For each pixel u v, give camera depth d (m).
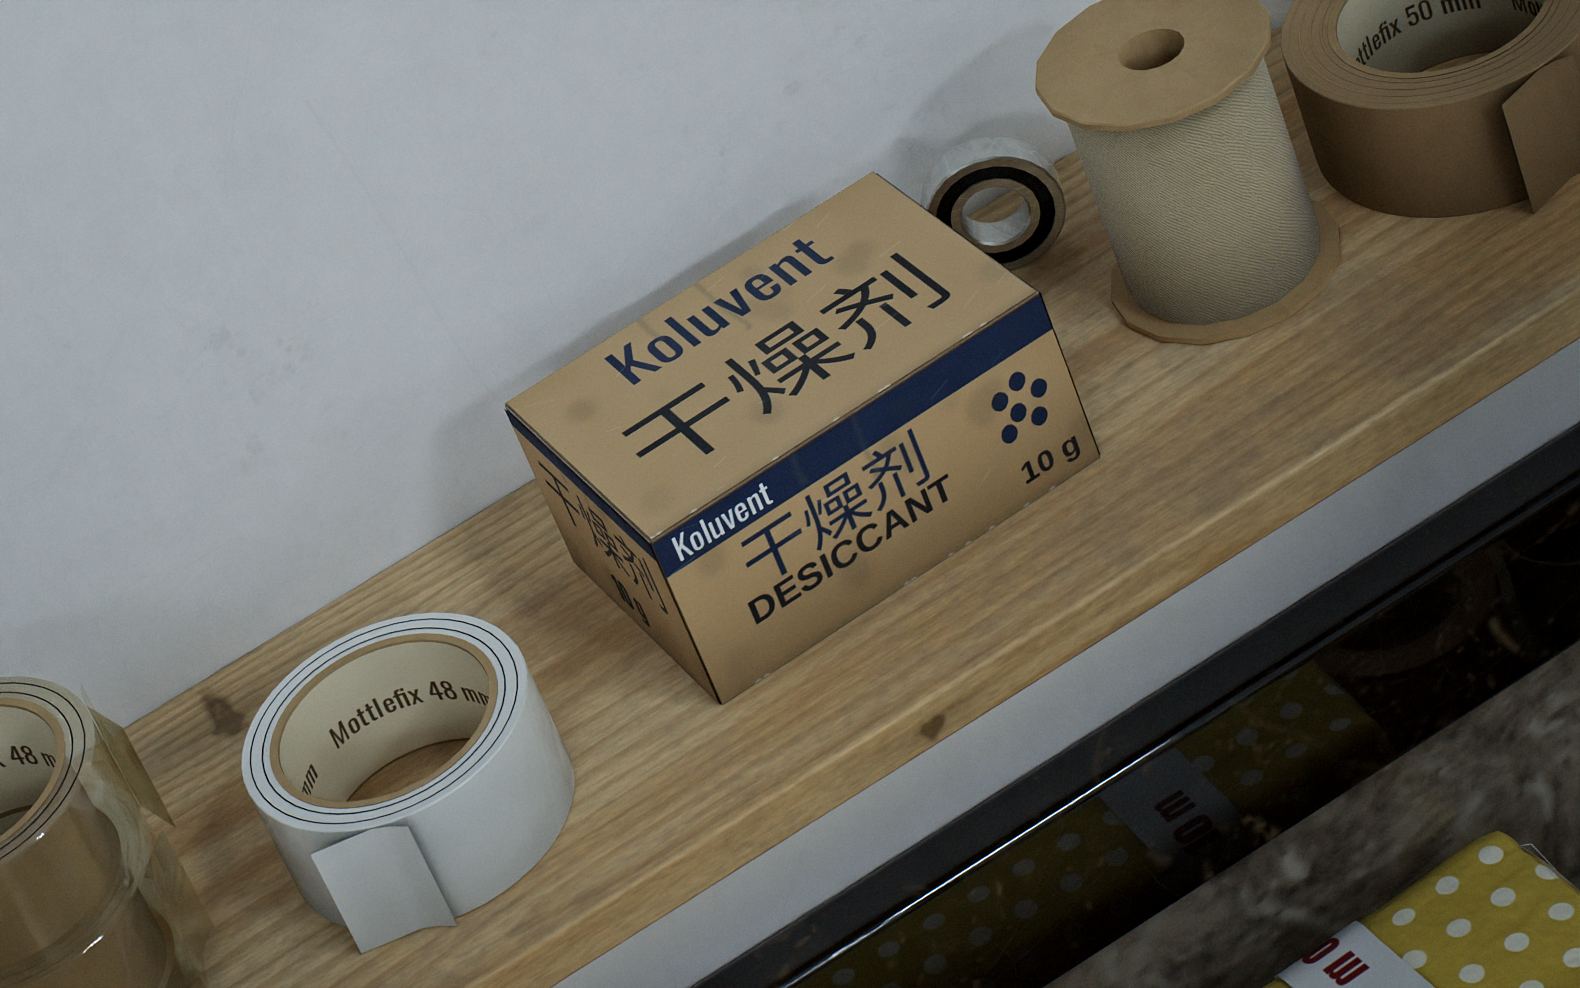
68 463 1.612
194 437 1.628
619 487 1.541
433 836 1.494
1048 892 1.832
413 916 1.510
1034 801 1.826
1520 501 1.865
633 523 1.523
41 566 1.623
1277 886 1.896
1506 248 1.595
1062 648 1.531
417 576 1.669
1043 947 1.842
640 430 1.563
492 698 1.520
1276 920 1.903
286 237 1.613
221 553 1.651
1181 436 1.577
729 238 1.689
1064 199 1.713
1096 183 1.606
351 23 1.592
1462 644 1.873
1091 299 1.657
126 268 1.592
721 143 1.672
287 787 1.521
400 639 1.564
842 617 1.558
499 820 1.504
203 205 1.595
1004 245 1.682
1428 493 1.876
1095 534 1.552
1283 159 1.599
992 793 1.841
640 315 1.686
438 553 1.676
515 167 1.640
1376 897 1.921
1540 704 1.918
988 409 1.554
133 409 1.614
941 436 1.549
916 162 1.710
